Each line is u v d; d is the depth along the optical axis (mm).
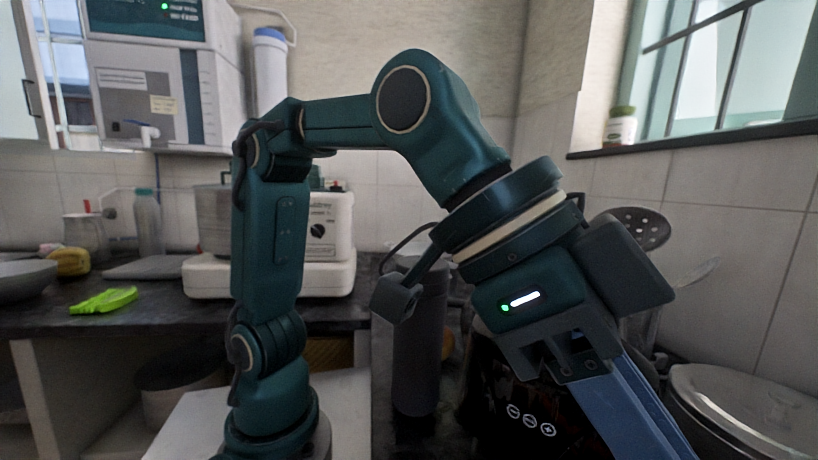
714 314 495
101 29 799
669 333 569
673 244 564
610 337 91
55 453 650
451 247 130
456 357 516
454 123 126
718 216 492
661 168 590
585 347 107
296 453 353
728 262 477
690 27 663
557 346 100
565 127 884
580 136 857
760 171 440
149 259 946
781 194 417
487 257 116
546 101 996
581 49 832
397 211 1220
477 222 112
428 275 335
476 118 145
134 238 1104
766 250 432
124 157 1091
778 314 418
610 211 415
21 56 994
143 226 1000
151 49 825
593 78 826
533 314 102
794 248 403
